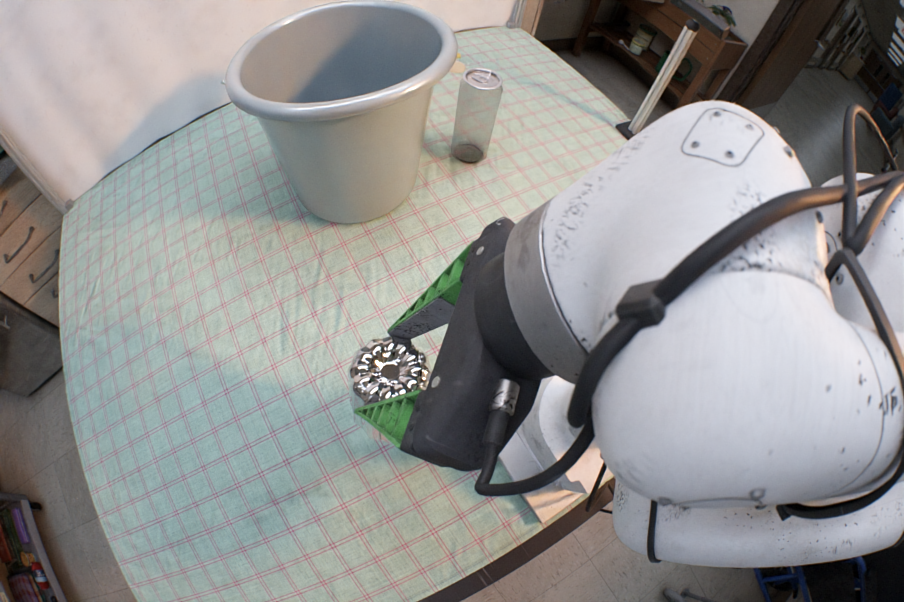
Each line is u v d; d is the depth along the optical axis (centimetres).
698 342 6.3
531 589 98.2
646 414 6.9
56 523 75.3
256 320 51.2
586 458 39.8
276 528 40.9
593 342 11.6
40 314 78.3
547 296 12.2
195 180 59.6
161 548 36.0
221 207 57.8
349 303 53.7
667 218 8.1
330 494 43.7
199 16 45.7
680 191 8.0
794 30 100.2
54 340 87.4
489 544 43.2
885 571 28.1
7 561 40.3
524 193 64.1
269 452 44.7
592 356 8.1
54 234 66.2
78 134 45.6
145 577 33.2
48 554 66.6
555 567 101.6
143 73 47.4
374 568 40.5
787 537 12.9
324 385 49.0
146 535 36.2
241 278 53.4
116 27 34.7
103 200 56.3
